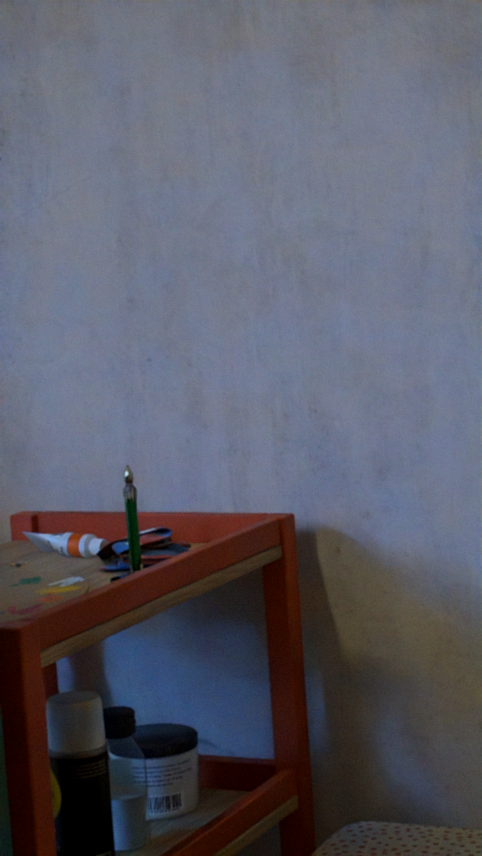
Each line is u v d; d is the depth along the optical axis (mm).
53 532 2360
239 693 2349
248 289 2275
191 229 2297
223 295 2290
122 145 2321
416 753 2260
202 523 2271
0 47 2375
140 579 1922
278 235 2250
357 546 2258
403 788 2273
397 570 2241
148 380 2347
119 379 2364
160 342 2333
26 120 2372
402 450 2219
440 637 2229
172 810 2192
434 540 2217
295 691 2239
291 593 2232
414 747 2261
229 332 2293
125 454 2374
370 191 2196
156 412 2348
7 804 1691
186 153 2287
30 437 2428
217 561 2075
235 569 2111
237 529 2253
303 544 2287
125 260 2339
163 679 2392
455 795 2246
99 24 2313
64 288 2380
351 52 2184
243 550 2132
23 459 2437
